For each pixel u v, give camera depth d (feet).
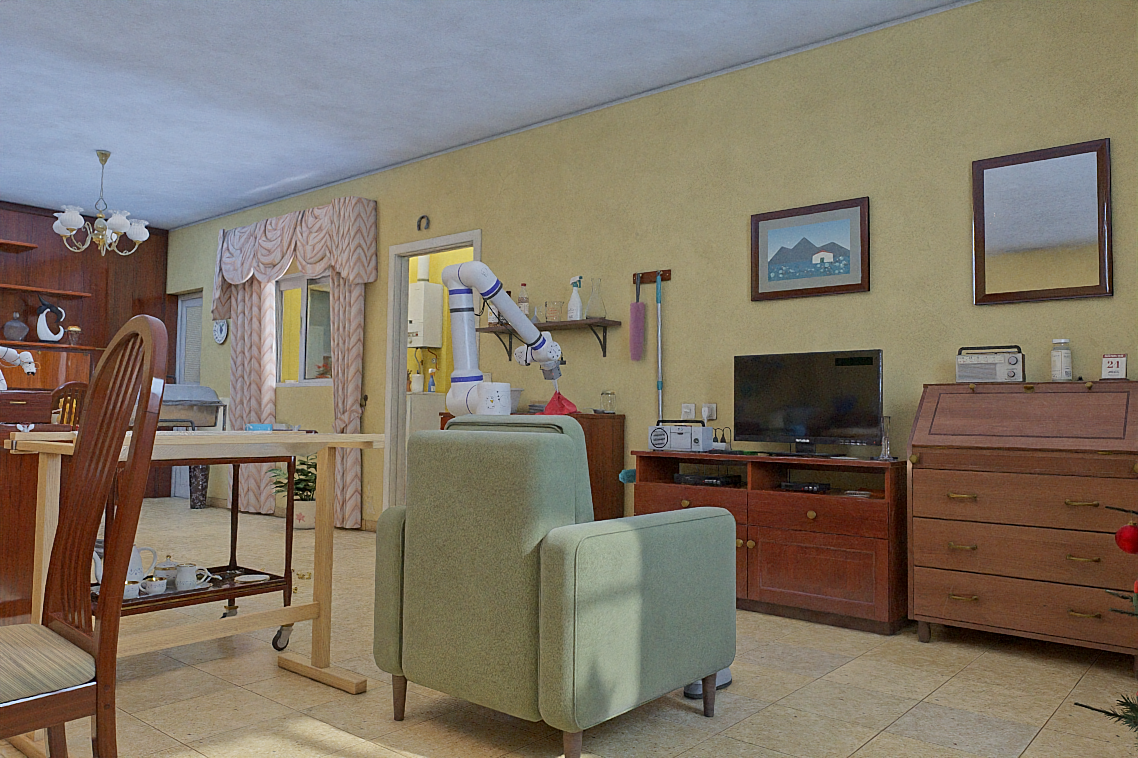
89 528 4.702
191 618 11.549
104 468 4.845
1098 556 9.520
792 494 11.987
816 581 11.634
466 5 12.479
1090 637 9.530
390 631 7.631
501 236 17.968
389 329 20.203
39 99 16.485
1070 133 11.168
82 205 24.965
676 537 7.280
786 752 7.171
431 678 7.258
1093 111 11.010
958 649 10.490
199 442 7.158
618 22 12.953
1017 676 9.406
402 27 13.215
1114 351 10.727
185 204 24.681
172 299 28.176
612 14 12.698
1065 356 10.782
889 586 11.040
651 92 15.615
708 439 13.478
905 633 11.246
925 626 10.779
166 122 17.701
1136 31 10.747
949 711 8.241
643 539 6.925
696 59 14.250
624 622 6.671
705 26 13.047
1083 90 11.095
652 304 15.362
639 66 14.565
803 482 12.435
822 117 13.425
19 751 6.980
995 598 10.177
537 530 6.615
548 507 6.654
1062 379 10.787
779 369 12.884
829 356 12.339
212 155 19.935
